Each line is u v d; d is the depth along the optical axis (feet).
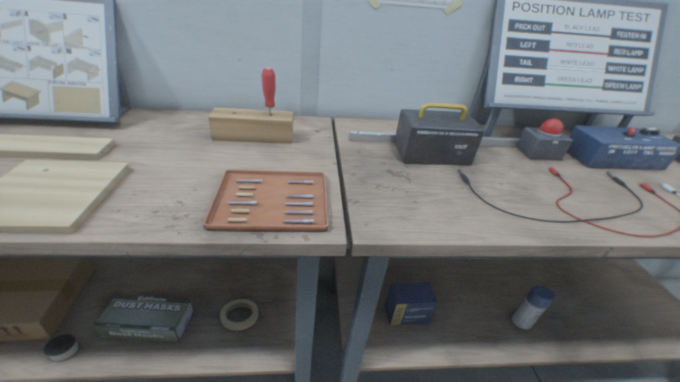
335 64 3.272
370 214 2.218
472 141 2.753
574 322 3.925
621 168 3.081
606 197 2.645
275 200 2.248
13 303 3.246
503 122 3.792
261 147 2.888
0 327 3.089
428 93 3.520
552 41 3.060
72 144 2.561
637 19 3.111
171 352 3.257
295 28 3.051
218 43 3.083
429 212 2.289
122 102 3.263
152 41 3.035
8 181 2.112
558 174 2.852
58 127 2.898
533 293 3.534
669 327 3.973
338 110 3.566
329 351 4.319
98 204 2.078
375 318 3.757
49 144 2.534
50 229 1.826
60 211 1.916
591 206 2.517
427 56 3.286
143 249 1.878
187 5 2.882
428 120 2.774
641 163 3.060
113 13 2.807
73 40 2.803
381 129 3.424
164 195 2.213
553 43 3.064
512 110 3.708
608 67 3.150
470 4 3.031
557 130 2.988
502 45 3.019
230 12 2.937
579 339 3.739
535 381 4.205
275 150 2.862
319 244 1.953
